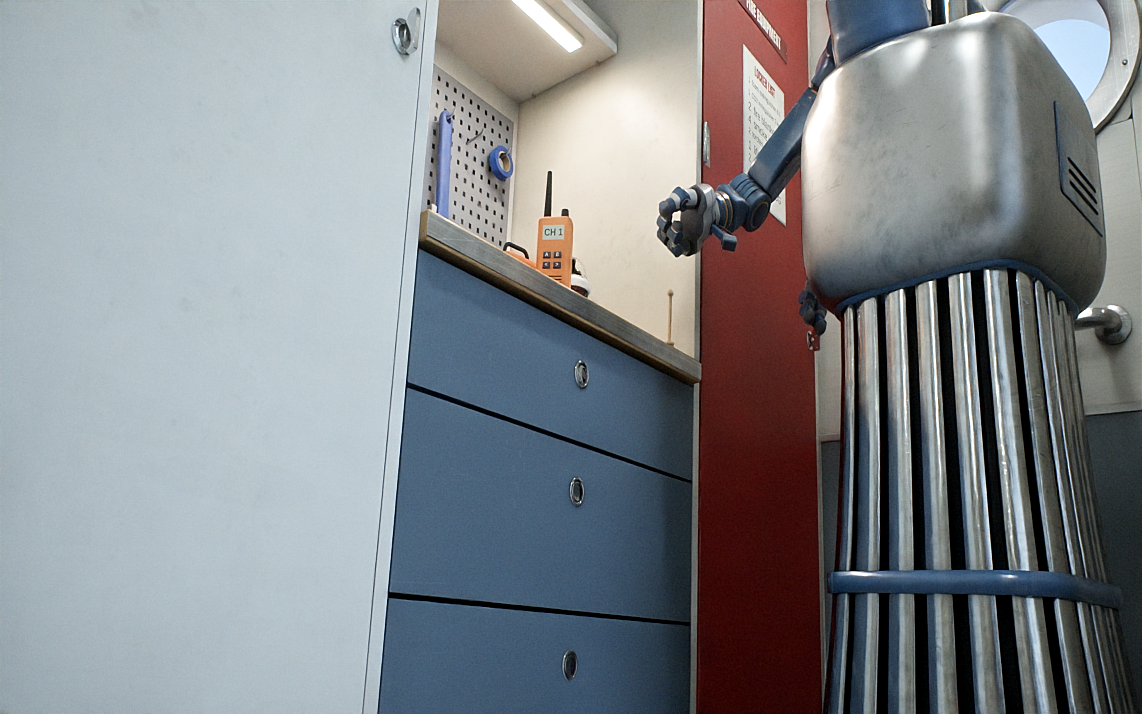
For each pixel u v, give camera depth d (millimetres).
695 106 1645
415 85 1046
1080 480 1012
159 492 748
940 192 1021
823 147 1172
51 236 700
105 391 721
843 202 1128
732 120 1757
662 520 1394
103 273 729
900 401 1057
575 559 1204
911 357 1080
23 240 683
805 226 1192
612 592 1265
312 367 886
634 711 1278
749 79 1841
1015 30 1022
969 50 1028
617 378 1333
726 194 1509
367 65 988
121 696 706
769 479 1721
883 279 1093
